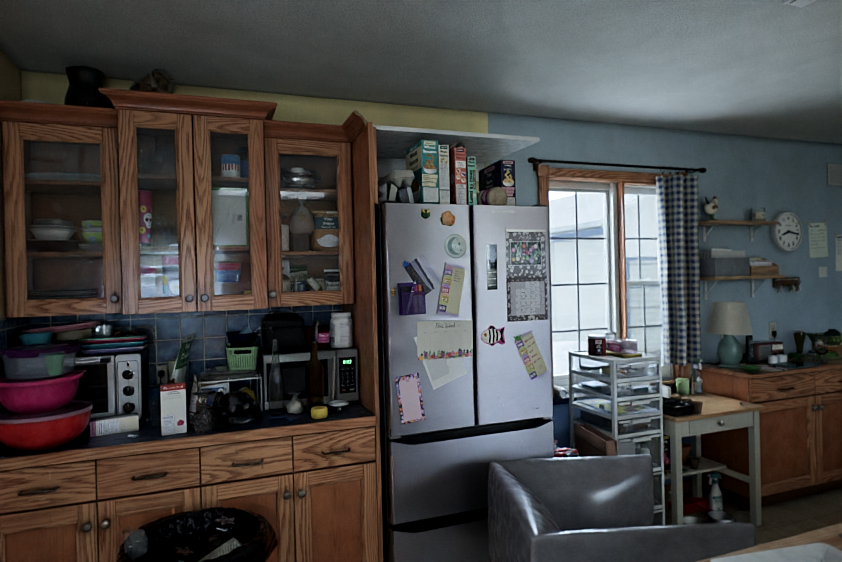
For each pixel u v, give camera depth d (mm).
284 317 2560
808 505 3489
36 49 2203
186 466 2087
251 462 2169
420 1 1895
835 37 2275
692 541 1645
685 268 3645
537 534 1641
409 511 2309
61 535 1953
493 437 2448
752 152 3945
